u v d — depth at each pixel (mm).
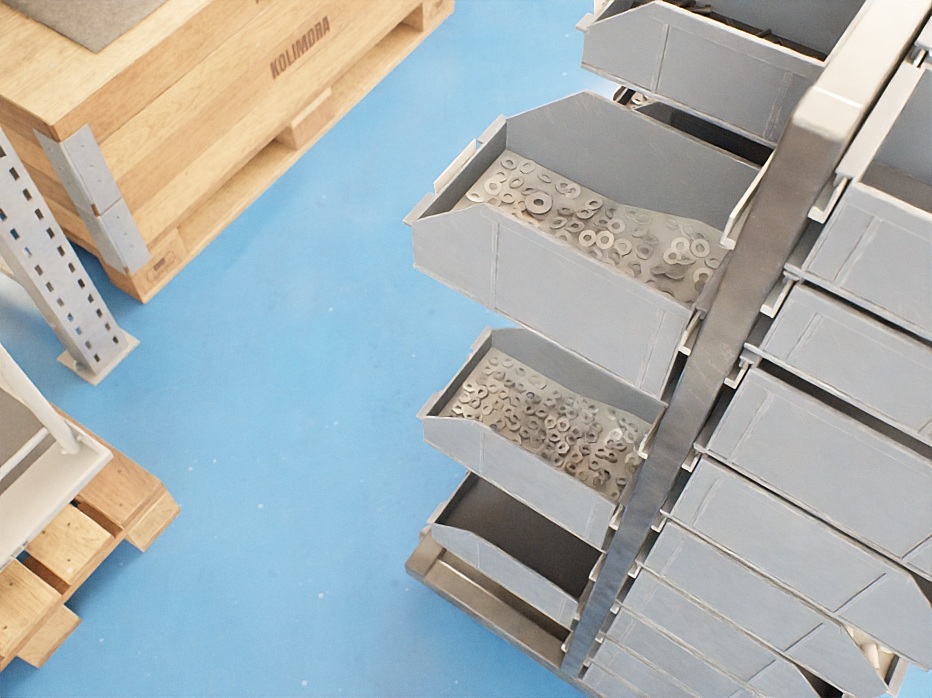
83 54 1616
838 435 582
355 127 2280
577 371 1015
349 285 2022
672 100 639
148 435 1821
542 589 1203
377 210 2138
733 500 720
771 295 533
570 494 919
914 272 457
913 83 476
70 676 1576
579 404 1035
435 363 1917
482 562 1272
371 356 1924
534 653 1411
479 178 792
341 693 1565
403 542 1708
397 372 1904
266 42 1903
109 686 1568
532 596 1252
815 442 602
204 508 1740
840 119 422
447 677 1580
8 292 2002
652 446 723
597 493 880
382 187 2176
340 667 1587
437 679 1578
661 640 1050
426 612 1639
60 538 1557
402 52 2397
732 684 1020
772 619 837
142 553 1692
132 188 1775
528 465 927
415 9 2391
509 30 2480
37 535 1560
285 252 2069
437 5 2427
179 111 1782
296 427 1834
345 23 2110
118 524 1576
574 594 1281
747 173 670
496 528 1332
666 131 686
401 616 1635
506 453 938
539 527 1333
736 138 920
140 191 1799
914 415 536
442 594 1477
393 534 1716
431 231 714
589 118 723
